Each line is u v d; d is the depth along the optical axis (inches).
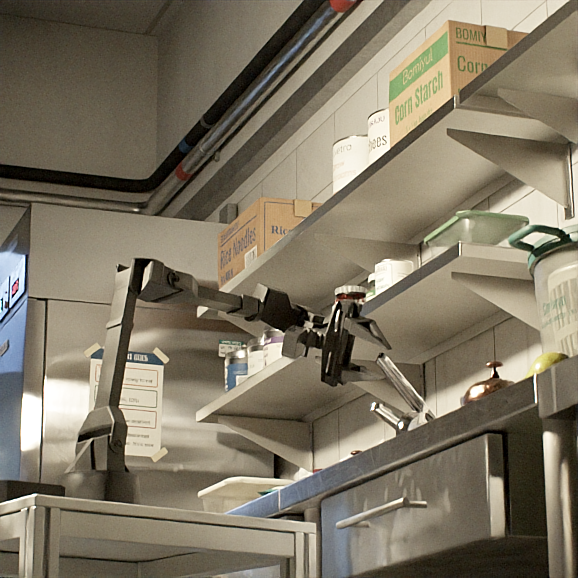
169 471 188.79
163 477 188.37
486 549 93.70
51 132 253.61
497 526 86.12
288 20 199.32
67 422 186.25
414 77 142.51
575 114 128.90
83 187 253.06
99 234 193.29
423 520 93.36
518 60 124.87
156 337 192.40
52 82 255.78
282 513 114.18
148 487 187.48
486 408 86.47
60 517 92.64
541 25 118.91
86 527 93.44
